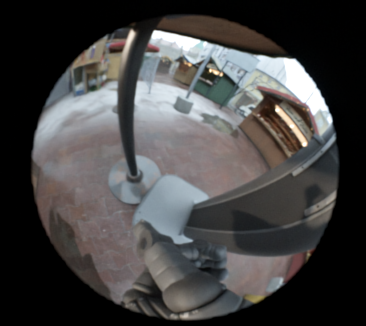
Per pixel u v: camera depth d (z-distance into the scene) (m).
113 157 0.693
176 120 1.468
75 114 0.621
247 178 1.455
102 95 1.105
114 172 0.618
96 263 0.187
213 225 0.256
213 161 1.255
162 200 0.472
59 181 0.293
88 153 0.577
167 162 0.922
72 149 0.480
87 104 0.819
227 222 0.214
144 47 0.077
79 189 0.410
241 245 0.129
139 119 1.109
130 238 0.445
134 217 0.365
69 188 0.350
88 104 0.831
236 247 0.136
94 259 0.201
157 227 0.384
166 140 1.092
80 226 0.284
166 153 0.981
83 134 0.613
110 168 0.635
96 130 0.724
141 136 0.962
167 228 0.400
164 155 0.955
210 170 1.128
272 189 0.143
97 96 1.031
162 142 1.046
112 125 0.860
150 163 0.810
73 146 0.497
